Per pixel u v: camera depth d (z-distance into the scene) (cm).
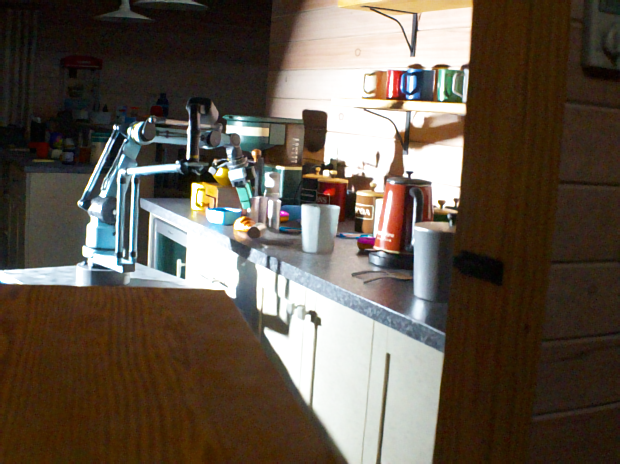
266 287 237.0
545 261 126.4
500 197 125.8
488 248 128.4
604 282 134.6
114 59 798.4
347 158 324.5
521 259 124.3
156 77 818.4
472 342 131.8
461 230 134.5
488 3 127.5
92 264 249.8
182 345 112.8
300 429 85.6
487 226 128.6
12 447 74.7
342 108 327.8
